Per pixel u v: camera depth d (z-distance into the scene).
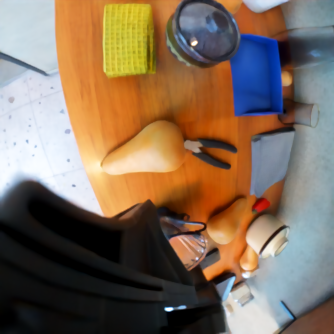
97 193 0.224
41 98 0.797
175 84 0.200
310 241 0.281
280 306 0.362
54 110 0.858
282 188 0.376
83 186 1.105
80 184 1.092
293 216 0.348
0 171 0.832
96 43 0.151
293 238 0.347
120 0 0.133
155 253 0.075
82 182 1.092
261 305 0.491
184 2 0.104
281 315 0.342
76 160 1.023
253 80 0.227
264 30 0.197
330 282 0.181
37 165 0.937
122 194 0.237
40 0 0.176
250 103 0.241
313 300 0.218
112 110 0.190
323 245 0.235
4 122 0.741
